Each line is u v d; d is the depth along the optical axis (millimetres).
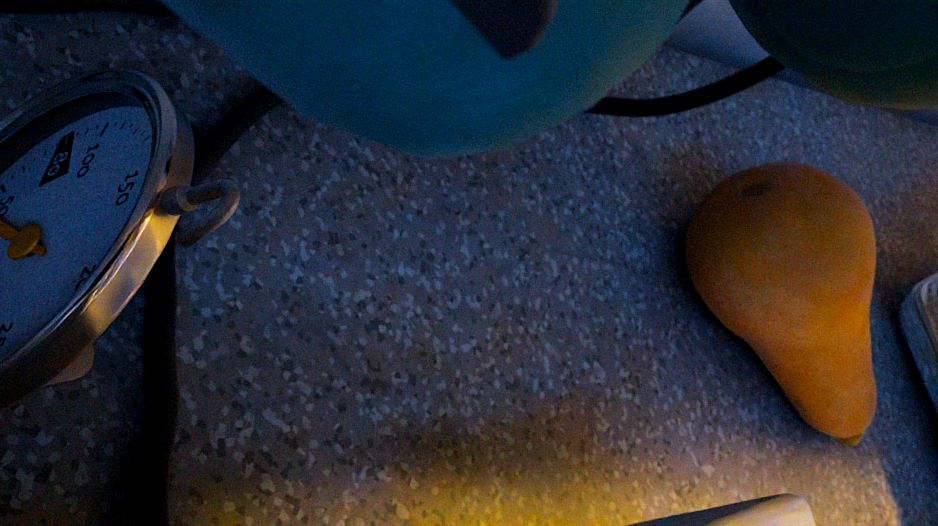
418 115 57
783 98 560
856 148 600
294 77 56
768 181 433
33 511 255
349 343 329
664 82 489
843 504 489
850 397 457
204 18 53
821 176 430
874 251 430
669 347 436
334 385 321
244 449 295
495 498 351
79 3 292
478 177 388
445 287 362
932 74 77
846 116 603
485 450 354
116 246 194
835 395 455
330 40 52
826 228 413
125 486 270
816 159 566
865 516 499
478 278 374
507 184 398
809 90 582
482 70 54
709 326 459
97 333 196
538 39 52
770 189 428
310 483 306
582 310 406
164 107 212
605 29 56
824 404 459
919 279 607
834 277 413
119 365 278
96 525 263
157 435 272
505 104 57
